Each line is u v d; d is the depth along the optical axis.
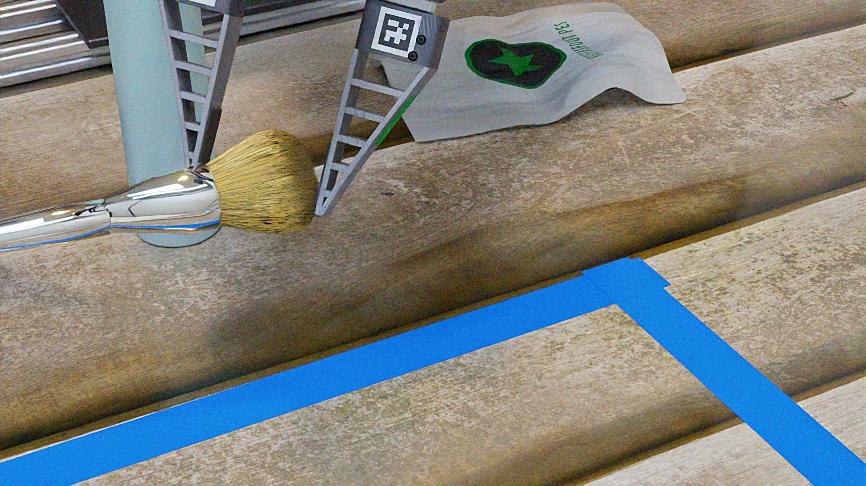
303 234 0.774
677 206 0.795
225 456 0.626
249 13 0.961
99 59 0.942
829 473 0.613
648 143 0.855
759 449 0.627
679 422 0.642
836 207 0.793
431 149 0.851
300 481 0.612
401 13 0.617
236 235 0.774
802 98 0.901
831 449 0.626
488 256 0.755
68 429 0.641
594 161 0.837
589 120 0.879
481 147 0.852
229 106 0.898
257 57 0.956
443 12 1.014
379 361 0.681
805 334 0.696
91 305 0.721
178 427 0.642
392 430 0.639
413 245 0.764
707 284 0.732
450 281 0.736
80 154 0.849
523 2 1.028
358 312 0.714
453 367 0.677
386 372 0.674
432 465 0.620
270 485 0.610
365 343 0.693
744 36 0.978
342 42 0.974
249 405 0.654
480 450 0.628
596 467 0.618
